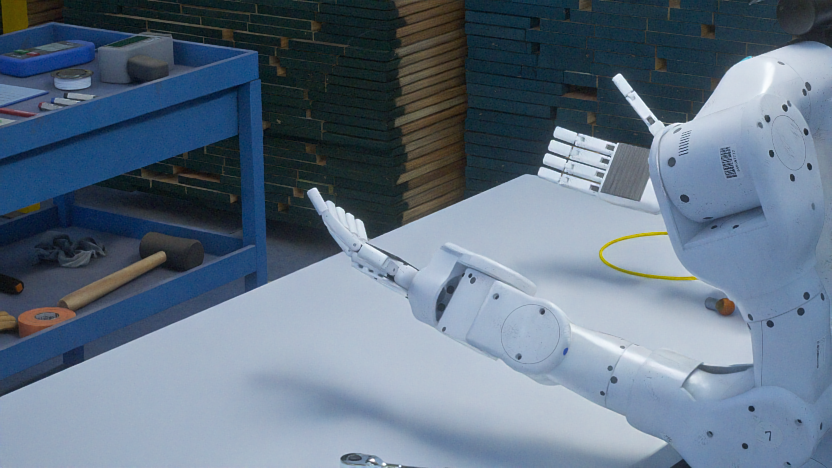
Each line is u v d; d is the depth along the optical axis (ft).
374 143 17.531
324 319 9.029
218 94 12.422
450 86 18.125
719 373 7.483
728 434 7.125
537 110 17.276
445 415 7.989
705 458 7.209
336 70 17.556
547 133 17.289
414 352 8.635
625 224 10.284
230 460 7.608
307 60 17.718
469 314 7.615
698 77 16.382
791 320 6.945
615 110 16.870
